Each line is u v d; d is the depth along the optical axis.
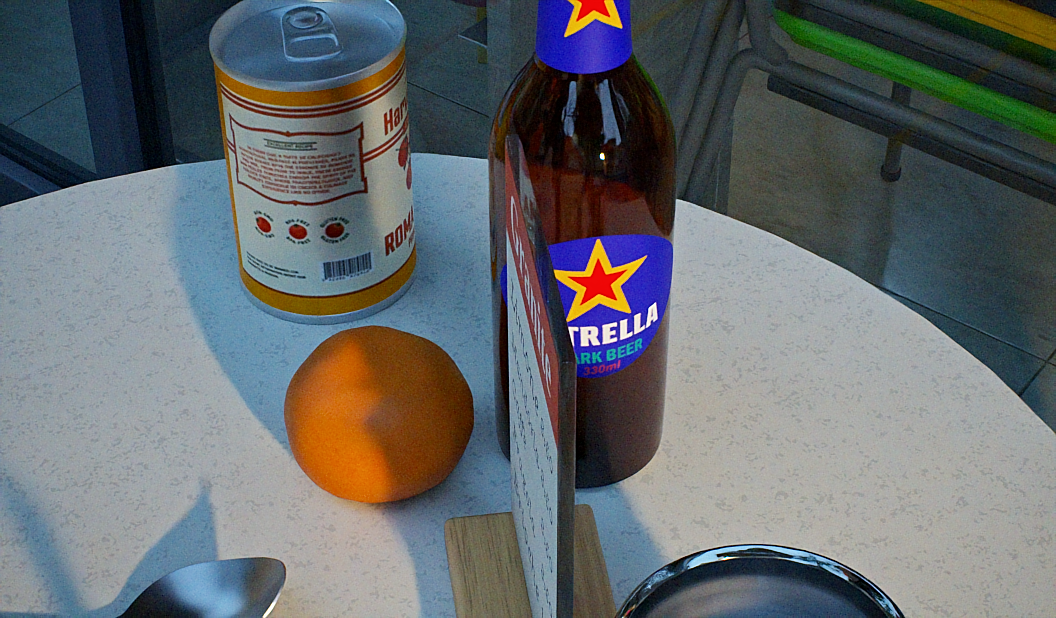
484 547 0.588
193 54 1.846
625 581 0.595
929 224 1.997
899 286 1.910
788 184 2.057
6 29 2.354
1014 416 0.656
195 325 0.700
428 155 0.790
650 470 0.636
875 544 0.606
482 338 0.693
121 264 0.730
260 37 0.667
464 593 0.572
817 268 0.726
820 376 0.674
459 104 2.193
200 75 1.868
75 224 0.752
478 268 0.727
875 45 1.423
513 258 0.516
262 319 0.702
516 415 0.551
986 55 1.362
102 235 0.746
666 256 0.581
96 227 0.751
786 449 0.644
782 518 0.617
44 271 0.727
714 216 0.754
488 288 0.717
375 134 0.658
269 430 0.653
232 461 0.640
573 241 0.557
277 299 0.697
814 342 0.690
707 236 0.743
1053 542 0.605
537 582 0.535
